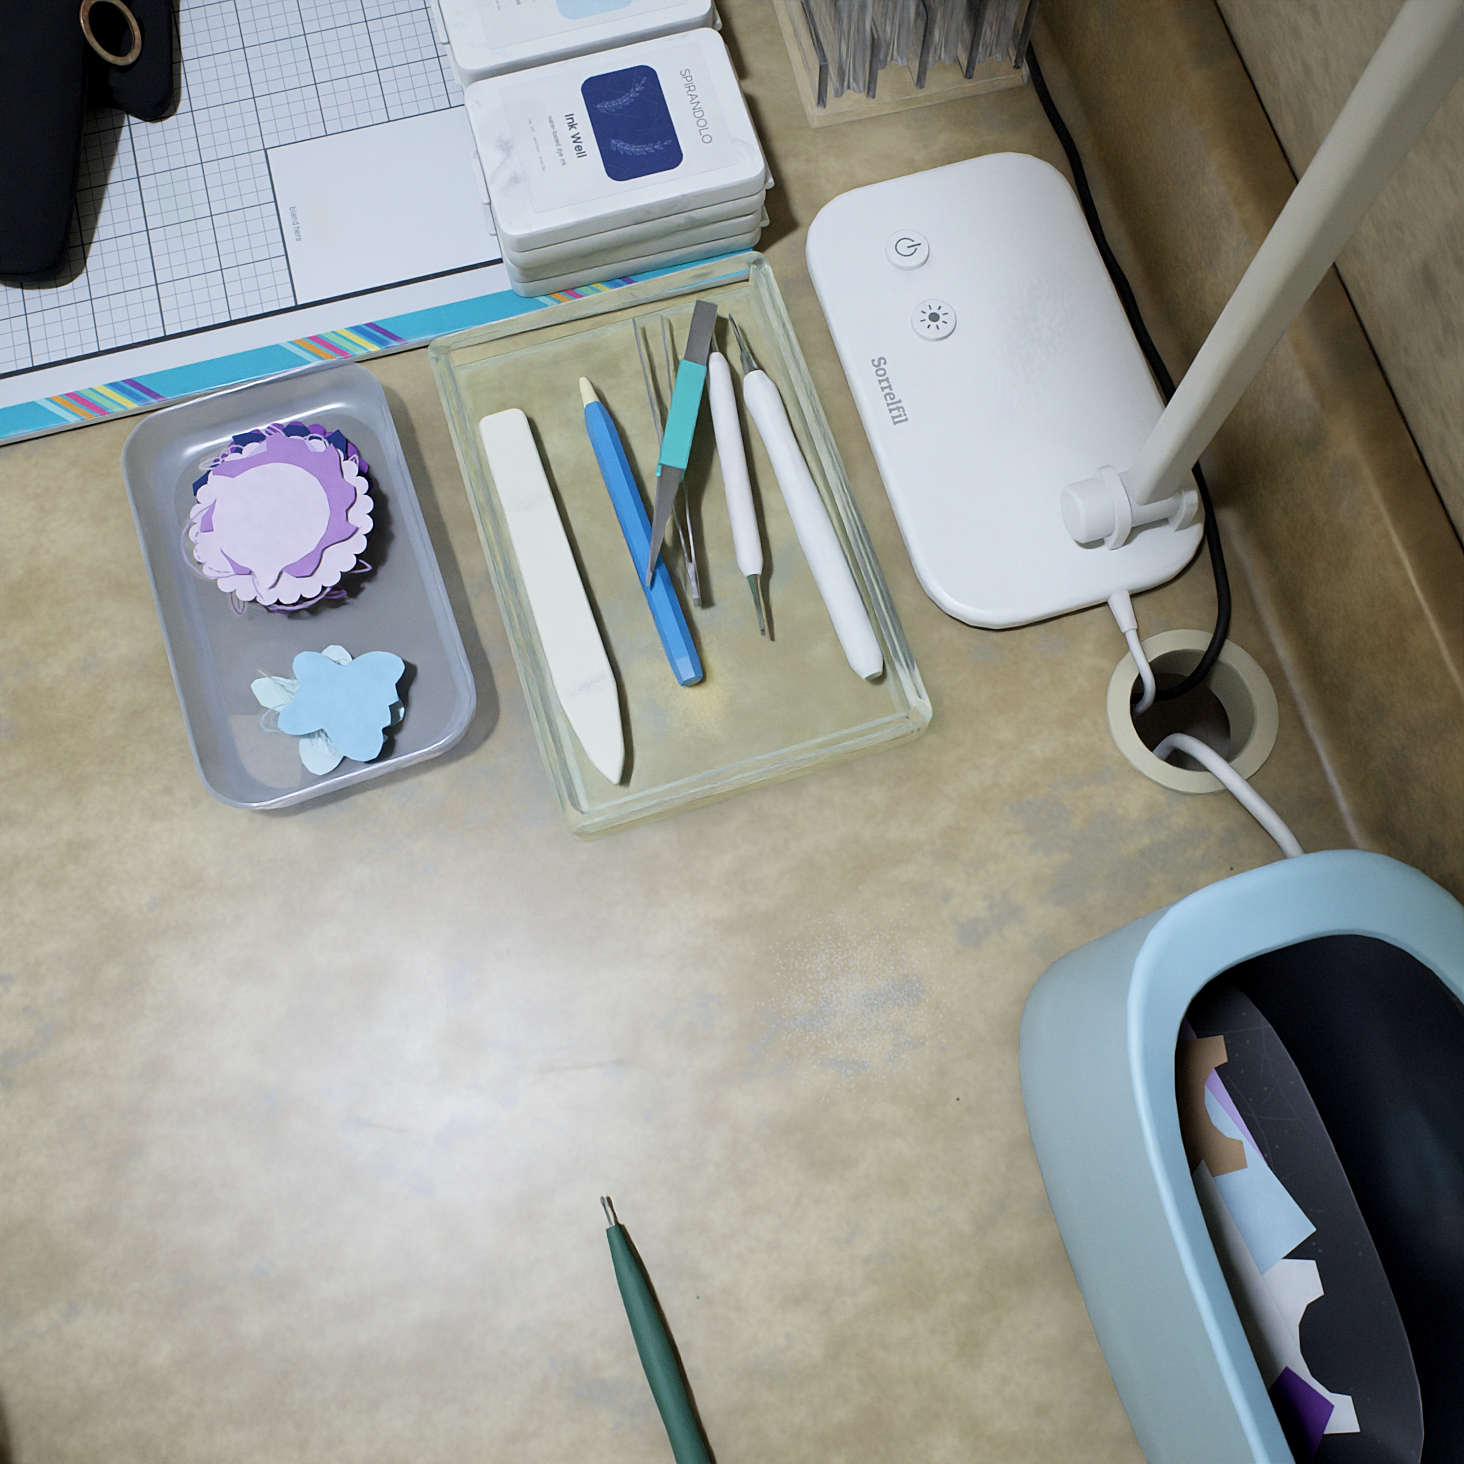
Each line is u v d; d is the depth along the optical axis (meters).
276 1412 0.426
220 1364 0.430
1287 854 0.460
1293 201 0.326
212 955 0.465
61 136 0.514
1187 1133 0.443
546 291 0.524
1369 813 0.470
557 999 0.460
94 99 0.542
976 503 0.496
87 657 0.494
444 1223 0.441
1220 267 0.472
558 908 0.469
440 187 0.540
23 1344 0.432
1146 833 0.475
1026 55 0.560
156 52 0.543
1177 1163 0.313
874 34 0.567
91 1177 0.445
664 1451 0.423
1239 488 0.502
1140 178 0.515
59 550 0.505
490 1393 0.427
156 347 0.521
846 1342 0.431
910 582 0.501
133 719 0.487
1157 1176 0.309
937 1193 0.443
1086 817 0.477
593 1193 0.443
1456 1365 0.398
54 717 0.488
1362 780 0.470
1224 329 0.376
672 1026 0.458
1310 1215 0.437
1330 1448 0.419
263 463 0.491
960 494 0.497
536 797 0.479
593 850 0.474
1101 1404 0.426
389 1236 0.440
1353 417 0.426
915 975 0.462
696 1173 0.445
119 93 0.539
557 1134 0.448
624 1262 0.429
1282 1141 0.443
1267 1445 0.295
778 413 0.497
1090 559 0.489
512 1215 0.442
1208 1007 0.455
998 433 0.503
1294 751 0.483
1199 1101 0.446
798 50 0.565
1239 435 0.491
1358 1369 0.425
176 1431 0.425
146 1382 0.429
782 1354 0.430
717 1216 0.441
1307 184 0.318
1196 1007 0.455
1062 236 0.526
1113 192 0.539
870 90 0.559
